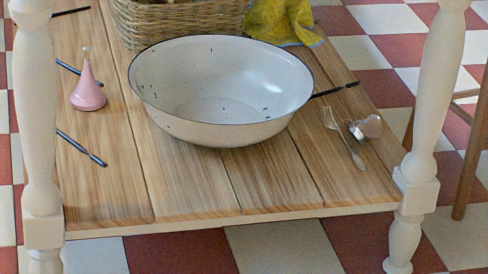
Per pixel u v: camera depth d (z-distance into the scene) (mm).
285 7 2104
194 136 1631
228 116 1798
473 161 1836
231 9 1928
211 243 1788
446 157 2108
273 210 1575
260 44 1857
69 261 1713
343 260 1772
